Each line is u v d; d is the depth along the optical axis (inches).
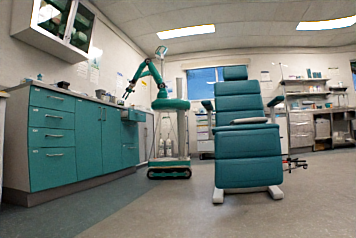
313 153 117.50
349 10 97.44
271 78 159.42
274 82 158.42
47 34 53.26
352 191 39.51
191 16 120.20
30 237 25.92
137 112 96.07
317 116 131.54
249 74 165.20
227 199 51.84
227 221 36.64
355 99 134.26
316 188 45.77
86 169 61.43
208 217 40.08
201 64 174.67
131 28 131.51
